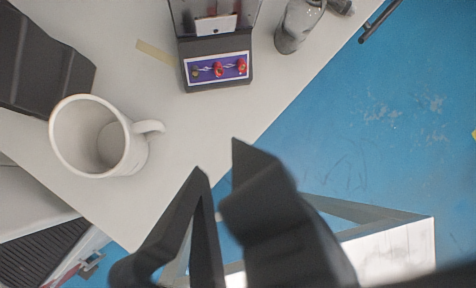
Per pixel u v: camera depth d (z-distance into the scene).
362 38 0.361
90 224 0.468
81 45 0.280
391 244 0.355
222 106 0.306
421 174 1.126
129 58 0.286
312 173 1.092
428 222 0.350
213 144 0.318
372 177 1.115
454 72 1.018
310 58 0.299
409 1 0.939
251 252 0.054
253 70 0.298
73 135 0.253
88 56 0.283
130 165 0.254
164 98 0.300
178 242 0.095
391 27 0.959
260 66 0.297
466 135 1.091
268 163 0.067
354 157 1.085
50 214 0.337
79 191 0.323
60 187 0.320
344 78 0.997
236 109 0.308
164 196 0.332
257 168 0.070
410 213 0.381
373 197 1.140
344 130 1.051
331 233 0.079
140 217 0.337
